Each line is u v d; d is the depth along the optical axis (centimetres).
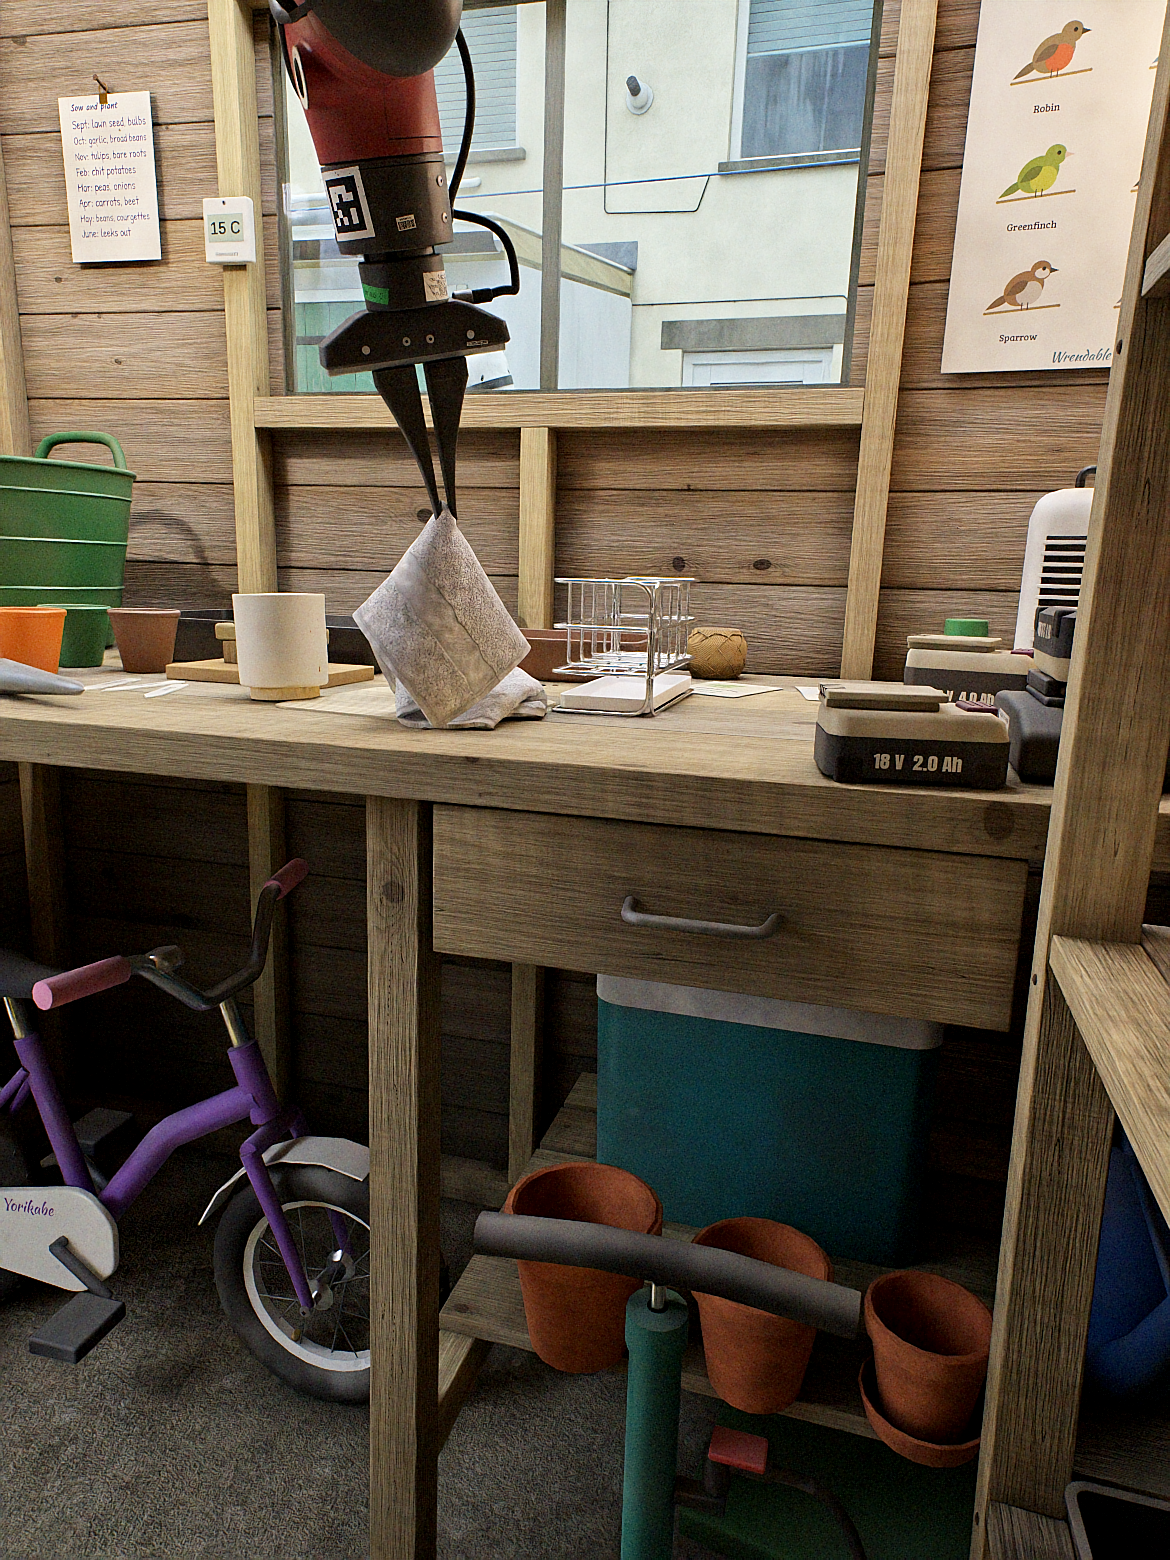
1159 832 59.9
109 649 139.2
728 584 137.3
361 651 117.2
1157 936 56.6
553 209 134.9
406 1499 88.4
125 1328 134.4
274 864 160.9
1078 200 117.5
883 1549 104.5
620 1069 113.4
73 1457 115.9
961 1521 107.9
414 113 65.7
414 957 78.5
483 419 137.4
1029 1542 61.1
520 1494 112.2
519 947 73.7
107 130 147.8
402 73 57.2
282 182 144.5
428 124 66.9
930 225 123.1
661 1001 110.2
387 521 148.7
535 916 72.9
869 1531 106.3
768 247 566.0
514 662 83.5
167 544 159.3
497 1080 161.1
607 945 71.8
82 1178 128.6
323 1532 107.6
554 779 69.5
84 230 151.5
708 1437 120.0
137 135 146.7
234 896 168.2
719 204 568.8
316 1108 171.6
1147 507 51.6
